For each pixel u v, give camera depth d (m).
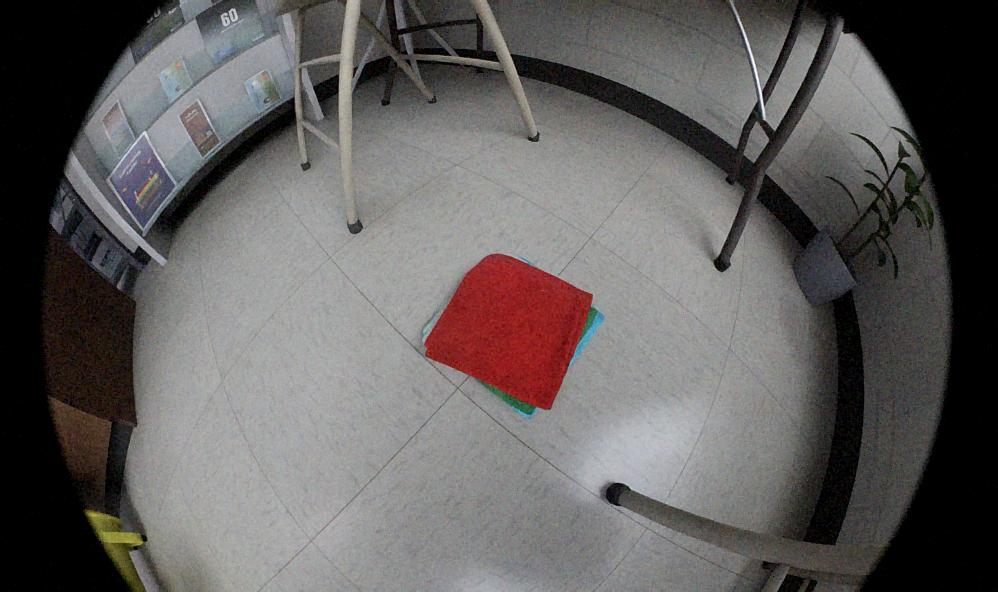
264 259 0.372
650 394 0.288
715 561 0.169
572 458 0.259
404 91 0.717
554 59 0.658
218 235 0.416
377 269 0.359
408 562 0.198
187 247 0.412
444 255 0.369
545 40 0.601
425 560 0.202
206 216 0.466
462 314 0.306
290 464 0.235
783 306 0.353
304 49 0.512
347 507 0.222
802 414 0.249
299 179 0.479
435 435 0.268
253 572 0.137
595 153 0.509
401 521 0.222
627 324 0.329
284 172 0.505
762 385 0.284
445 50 0.840
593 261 0.371
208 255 0.388
